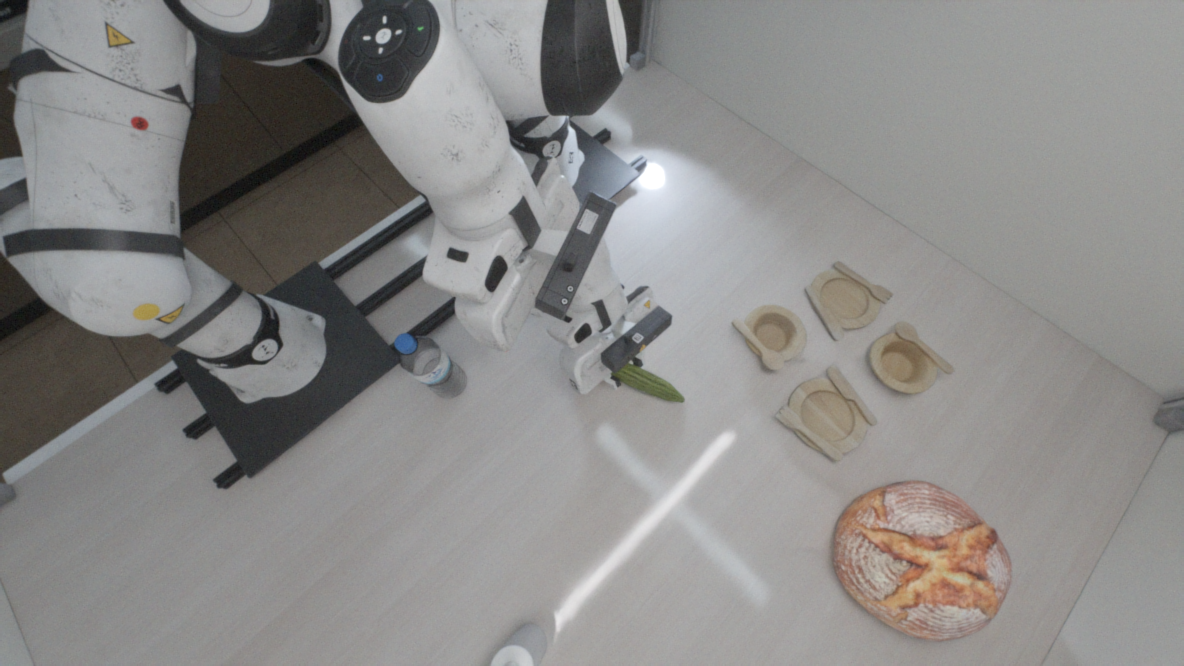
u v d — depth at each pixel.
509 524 0.708
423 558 0.689
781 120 0.975
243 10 0.358
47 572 0.683
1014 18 0.615
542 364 0.812
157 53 0.401
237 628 0.654
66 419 1.639
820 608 0.662
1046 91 0.639
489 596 0.669
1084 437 0.758
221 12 0.354
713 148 1.013
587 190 0.933
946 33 0.677
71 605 0.666
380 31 0.263
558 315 0.409
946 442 0.756
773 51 0.889
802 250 0.906
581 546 0.695
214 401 0.759
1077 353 0.818
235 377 0.694
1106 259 0.716
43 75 0.379
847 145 0.904
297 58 0.446
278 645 0.646
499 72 0.324
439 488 0.729
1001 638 0.647
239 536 0.702
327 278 0.852
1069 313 0.807
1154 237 0.657
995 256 0.836
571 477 0.735
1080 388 0.792
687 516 0.712
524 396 0.789
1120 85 0.584
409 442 0.758
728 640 0.647
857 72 0.802
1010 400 0.784
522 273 0.458
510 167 0.346
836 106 0.869
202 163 1.814
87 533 0.704
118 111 0.404
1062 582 0.674
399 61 0.255
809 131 0.944
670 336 0.833
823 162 0.968
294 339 0.730
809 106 0.909
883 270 0.887
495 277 0.386
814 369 0.807
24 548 0.696
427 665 0.636
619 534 0.702
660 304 0.859
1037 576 0.677
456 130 0.285
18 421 1.637
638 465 0.742
